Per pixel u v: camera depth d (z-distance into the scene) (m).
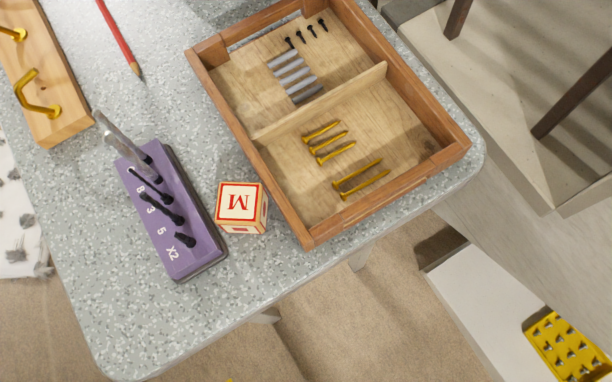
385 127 0.362
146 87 0.396
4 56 0.398
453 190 0.351
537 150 0.384
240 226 0.319
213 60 0.381
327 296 1.064
